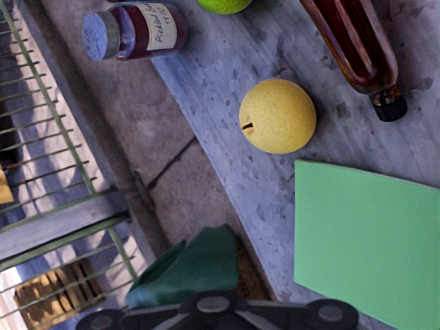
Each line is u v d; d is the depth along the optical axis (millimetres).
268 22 346
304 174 397
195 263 1459
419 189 280
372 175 321
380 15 243
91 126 2270
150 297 1472
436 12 209
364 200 342
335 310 90
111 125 2278
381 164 315
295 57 343
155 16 420
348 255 387
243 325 92
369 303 383
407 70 248
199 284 1416
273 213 478
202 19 422
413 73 244
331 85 324
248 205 514
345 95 316
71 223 2101
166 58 518
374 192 327
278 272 514
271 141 348
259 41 371
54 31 2334
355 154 338
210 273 1417
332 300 95
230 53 416
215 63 445
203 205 1840
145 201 2274
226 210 1707
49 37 2308
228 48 414
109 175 2300
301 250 448
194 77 490
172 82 534
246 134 368
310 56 327
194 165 1768
